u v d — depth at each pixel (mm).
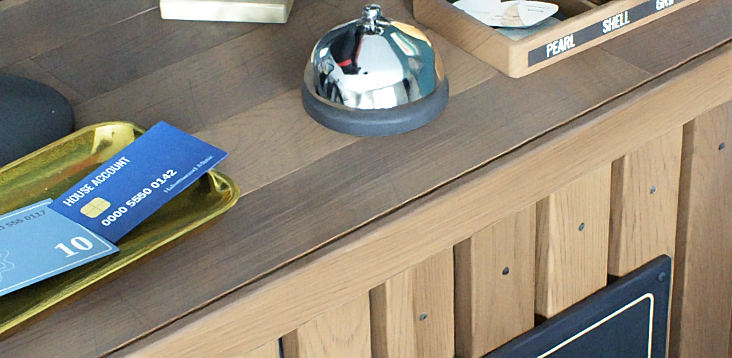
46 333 975
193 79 1174
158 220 1048
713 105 1191
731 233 1297
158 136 1090
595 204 1183
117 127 1105
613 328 1236
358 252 1034
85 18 1240
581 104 1137
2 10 1253
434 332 1132
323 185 1076
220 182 1056
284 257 1022
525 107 1136
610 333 1236
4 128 1108
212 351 992
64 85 1172
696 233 1270
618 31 1197
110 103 1154
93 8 1250
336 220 1048
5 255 1014
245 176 1085
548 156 1106
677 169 1224
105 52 1204
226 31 1220
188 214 1051
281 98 1152
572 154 1119
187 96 1158
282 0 1223
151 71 1183
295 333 1058
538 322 1211
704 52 1183
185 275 1011
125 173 1069
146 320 981
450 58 1185
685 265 1279
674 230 1250
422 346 1130
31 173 1078
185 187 1053
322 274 1022
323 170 1088
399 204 1059
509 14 1200
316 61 1119
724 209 1280
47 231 1036
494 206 1093
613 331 1237
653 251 1245
